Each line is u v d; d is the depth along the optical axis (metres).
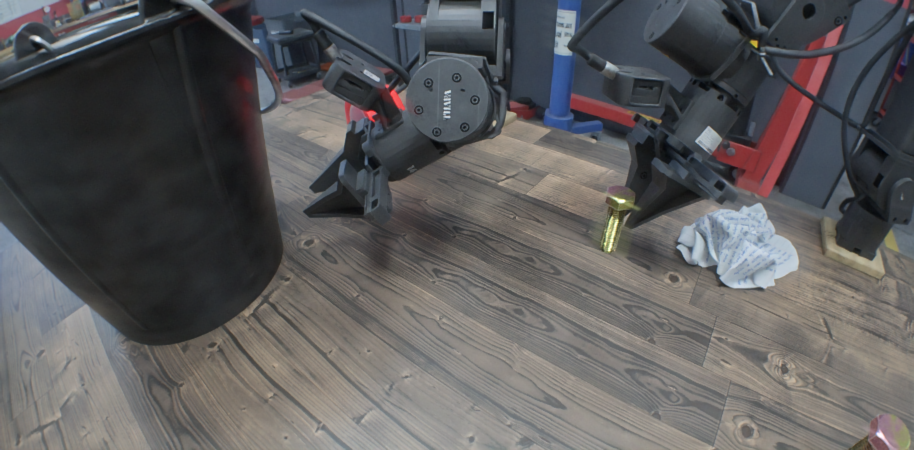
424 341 0.331
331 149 0.609
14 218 0.180
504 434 0.268
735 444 0.251
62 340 0.302
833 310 0.345
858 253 0.395
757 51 0.272
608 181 0.534
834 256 0.402
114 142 0.191
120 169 0.202
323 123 0.692
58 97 0.154
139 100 0.193
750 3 0.259
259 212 0.340
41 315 0.323
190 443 0.246
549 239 0.437
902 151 0.324
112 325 0.293
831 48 0.258
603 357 0.318
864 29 1.240
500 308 0.360
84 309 0.337
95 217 0.206
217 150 0.264
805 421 0.257
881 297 0.353
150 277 0.258
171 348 0.311
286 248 0.423
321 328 0.339
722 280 0.369
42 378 0.265
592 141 0.630
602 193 0.510
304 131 0.667
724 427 0.262
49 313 0.327
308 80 3.225
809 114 1.644
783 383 0.286
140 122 0.200
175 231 0.255
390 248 0.425
